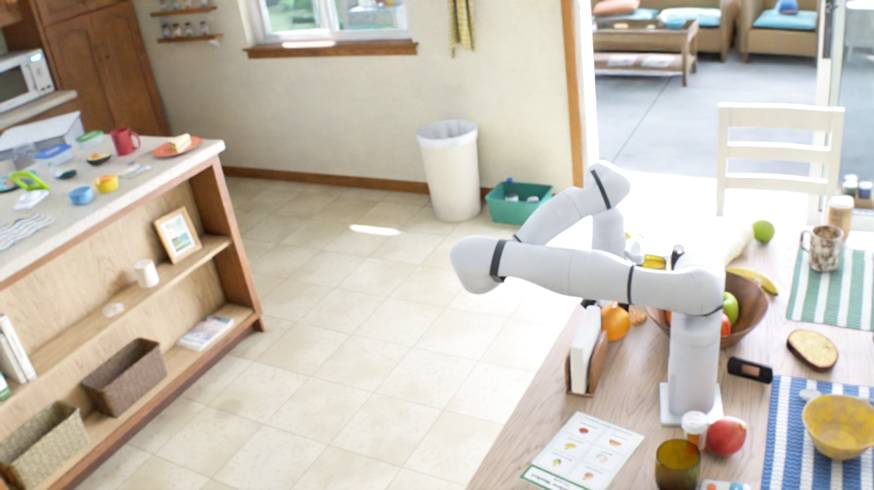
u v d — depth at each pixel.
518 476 1.314
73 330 2.495
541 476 1.302
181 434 2.668
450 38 3.721
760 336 1.569
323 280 3.586
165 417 2.770
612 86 5.758
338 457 2.470
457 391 2.708
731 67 5.865
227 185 4.928
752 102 5.057
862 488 1.150
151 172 2.605
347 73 4.203
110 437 2.494
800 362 1.470
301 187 4.706
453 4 3.618
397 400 2.706
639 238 1.531
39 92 4.166
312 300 3.430
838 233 1.739
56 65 4.226
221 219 2.991
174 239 2.866
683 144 4.520
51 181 2.699
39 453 2.285
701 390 1.331
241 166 4.995
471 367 2.826
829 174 2.266
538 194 3.919
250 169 4.955
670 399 1.372
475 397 2.664
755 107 2.305
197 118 4.978
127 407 2.627
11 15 4.044
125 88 4.719
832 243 1.700
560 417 1.439
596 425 1.400
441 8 3.729
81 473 2.471
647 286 1.253
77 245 2.522
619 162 4.394
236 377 2.956
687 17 6.013
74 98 4.373
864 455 1.213
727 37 5.801
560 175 3.878
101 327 2.490
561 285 1.318
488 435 2.476
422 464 2.392
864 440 1.224
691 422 1.264
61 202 2.468
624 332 1.602
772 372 1.409
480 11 3.637
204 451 2.570
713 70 5.843
